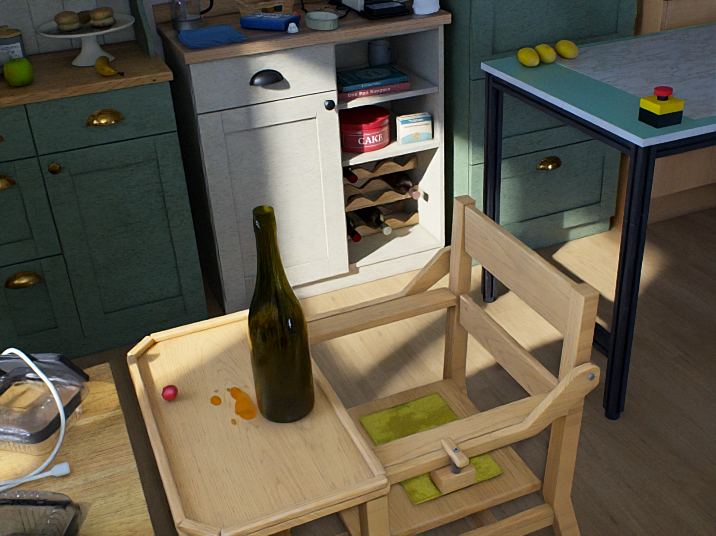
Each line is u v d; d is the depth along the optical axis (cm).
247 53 238.9
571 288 111.7
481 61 262.5
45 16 253.5
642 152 186.1
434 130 281.8
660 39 253.6
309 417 115.5
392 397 147.7
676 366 242.9
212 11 271.7
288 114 253.1
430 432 113.3
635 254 200.5
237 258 267.9
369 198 325.6
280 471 106.4
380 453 110.2
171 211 251.1
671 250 303.4
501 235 127.1
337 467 106.5
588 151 295.0
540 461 211.5
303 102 253.3
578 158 294.7
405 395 148.0
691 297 275.0
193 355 130.3
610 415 223.4
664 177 304.4
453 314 146.6
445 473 109.1
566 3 266.2
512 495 126.5
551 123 284.5
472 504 124.3
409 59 287.2
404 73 271.5
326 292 290.1
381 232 308.3
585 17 271.2
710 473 204.6
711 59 232.5
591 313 111.2
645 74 223.7
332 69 252.2
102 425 116.1
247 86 244.4
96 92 226.7
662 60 234.2
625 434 218.6
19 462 110.3
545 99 215.8
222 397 120.5
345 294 288.8
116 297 257.3
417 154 299.5
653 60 234.7
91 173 237.6
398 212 322.4
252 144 253.7
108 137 234.3
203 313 273.7
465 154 280.1
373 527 113.0
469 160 278.8
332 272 284.3
